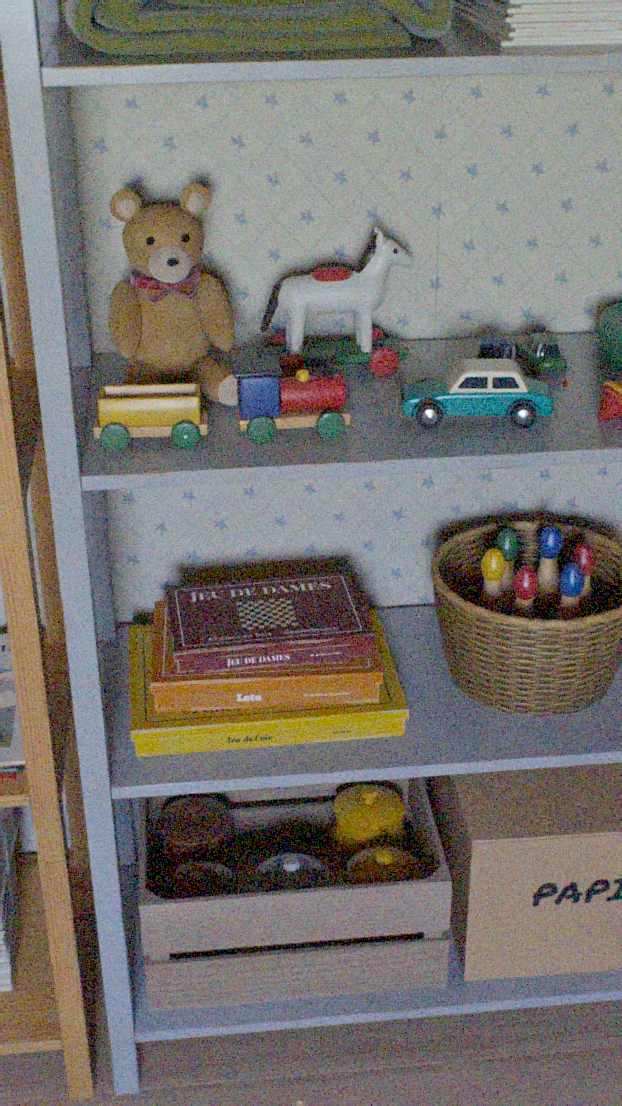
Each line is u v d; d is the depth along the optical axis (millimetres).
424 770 1726
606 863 1886
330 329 1876
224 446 1556
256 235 1804
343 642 1753
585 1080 1958
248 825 2188
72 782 2115
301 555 2037
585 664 1760
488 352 1738
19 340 1775
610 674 1818
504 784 1956
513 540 1861
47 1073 1978
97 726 1642
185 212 1626
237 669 1752
